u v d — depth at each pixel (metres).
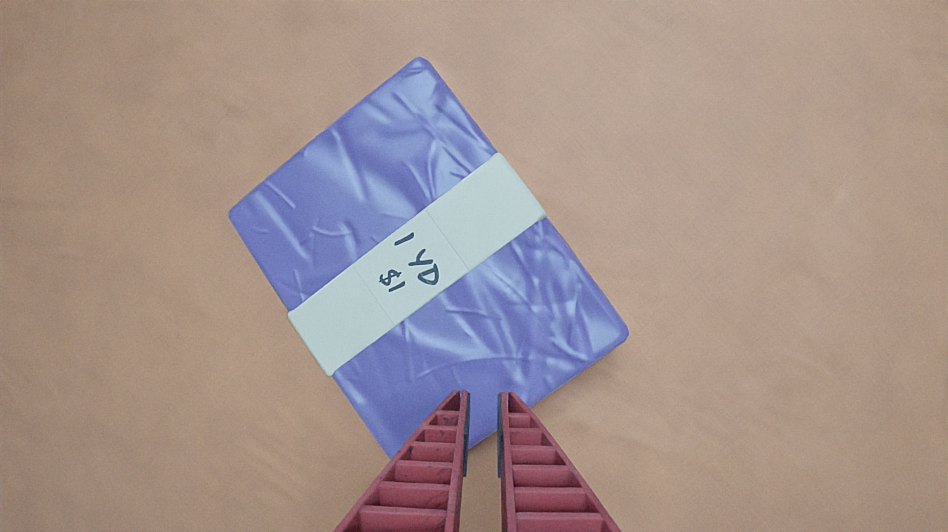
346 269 0.299
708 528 0.308
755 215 0.308
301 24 0.349
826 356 0.301
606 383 0.319
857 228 0.300
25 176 0.381
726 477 0.308
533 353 0.284
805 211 0.304
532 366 0.284
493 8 0.331
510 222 0.286
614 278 0.319
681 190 0.315
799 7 0.306
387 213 0.296
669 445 0.313
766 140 0.308
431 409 0.291
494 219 0.288
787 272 0.305
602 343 0.280
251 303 0.350
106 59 0.371
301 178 0.303
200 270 0.356
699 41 0.314
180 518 0.357
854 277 0.299
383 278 0.295
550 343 0.283
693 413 0.311
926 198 0.293
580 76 0.324
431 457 0.151
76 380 0.371
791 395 0.303
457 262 0.289
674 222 0.315
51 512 0.375
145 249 0.363
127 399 0.363
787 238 0.306
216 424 0.353
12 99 0.386
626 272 0.318
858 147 0.300
